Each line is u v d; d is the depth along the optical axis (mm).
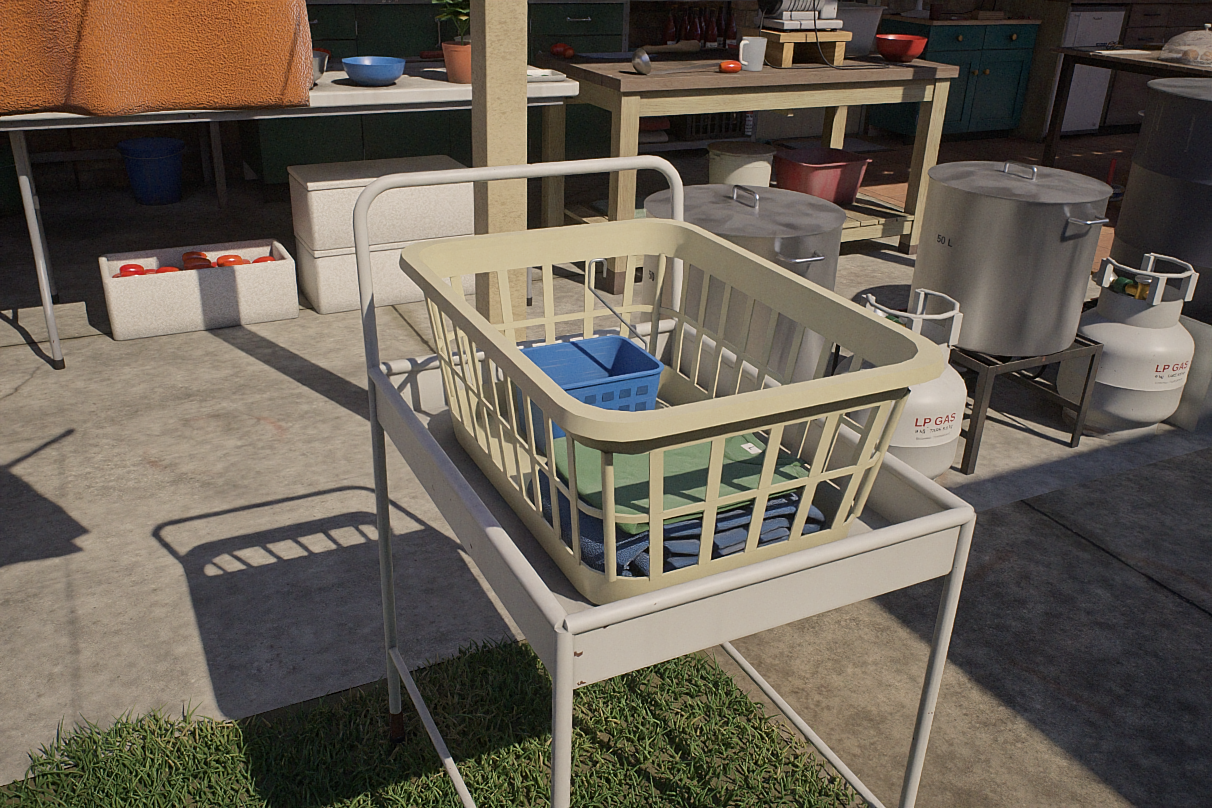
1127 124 7171
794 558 1019
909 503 1202
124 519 2299
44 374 2985
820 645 1975
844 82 3873
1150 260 2795
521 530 1194
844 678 1891
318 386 2971
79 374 2993
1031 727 1790
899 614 2073
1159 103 2874
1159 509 2487
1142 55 4860
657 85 3497
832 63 3945
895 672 1911
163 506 2354
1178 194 2838
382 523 1514
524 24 2070
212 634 1947
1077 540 2348
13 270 3807
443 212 3554
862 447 1075
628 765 1675
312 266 3453
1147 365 2677
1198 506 2506
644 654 980
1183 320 2850
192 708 1766
